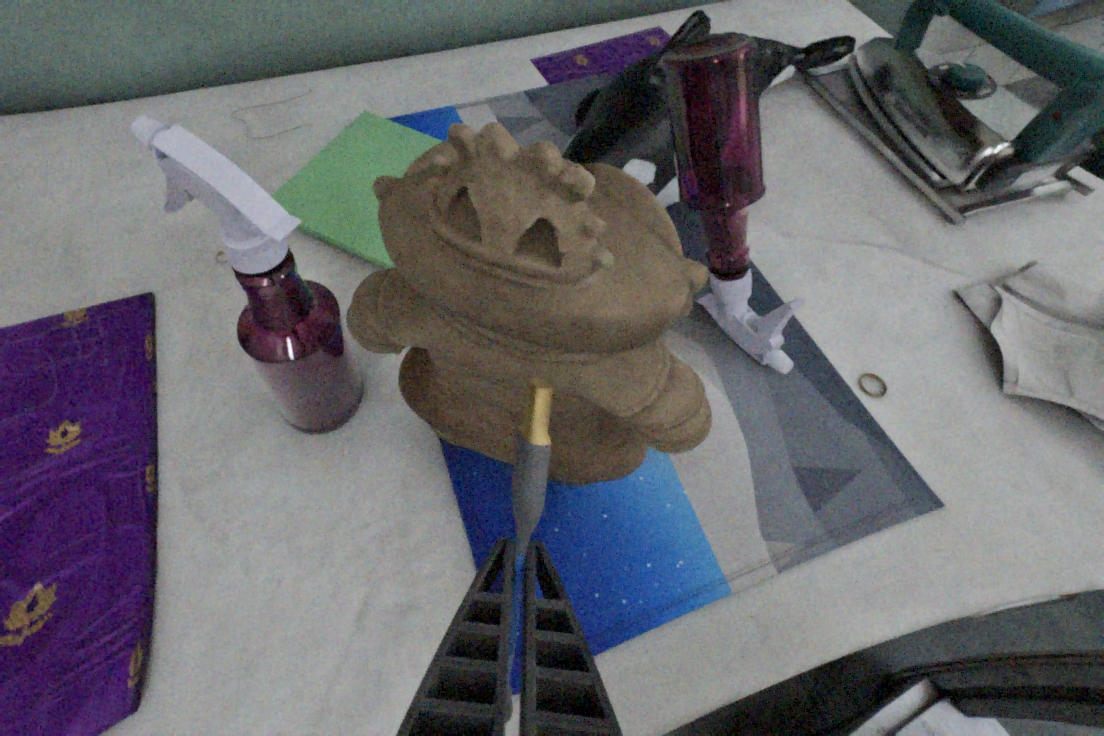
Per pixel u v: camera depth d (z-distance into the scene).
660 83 0.640
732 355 0.547
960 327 0.577
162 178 0.665
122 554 0.435
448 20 0.816
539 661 0.154
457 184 0.241
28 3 0.660
